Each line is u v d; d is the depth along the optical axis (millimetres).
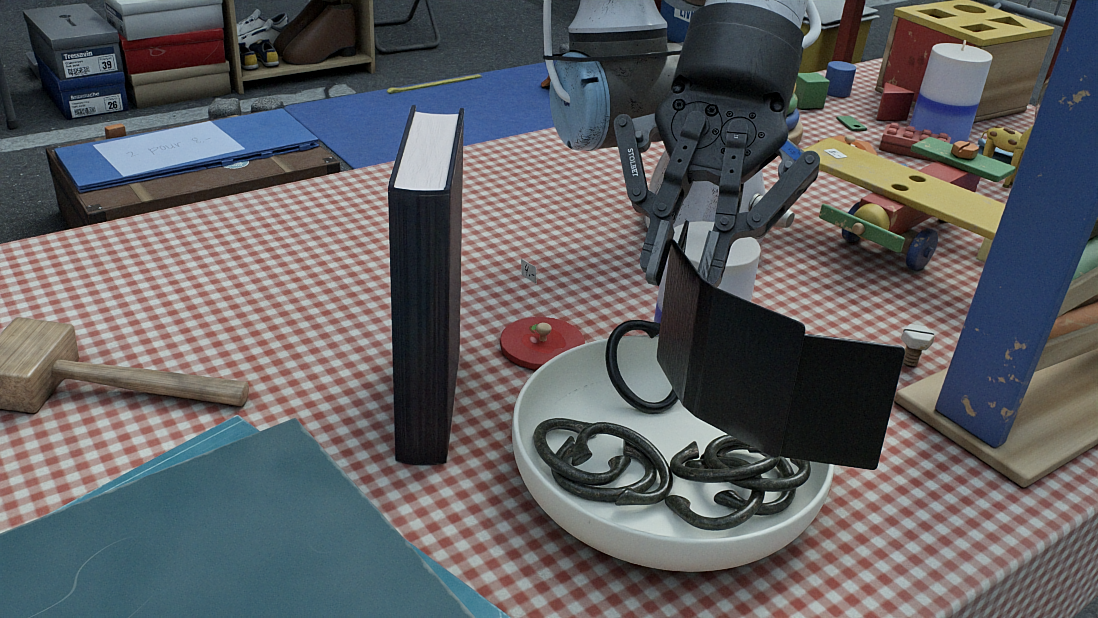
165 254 920
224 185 2303
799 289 938
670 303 628
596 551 638
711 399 588
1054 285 657
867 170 991
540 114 3267
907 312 915
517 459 649
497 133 3108
